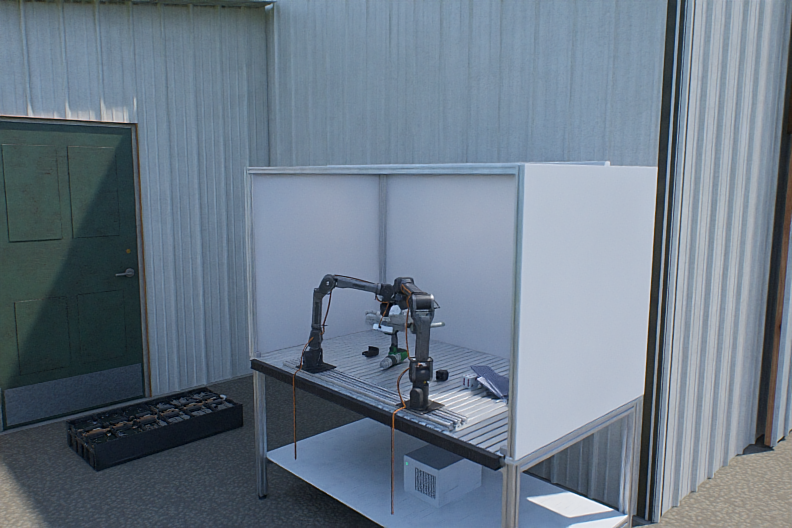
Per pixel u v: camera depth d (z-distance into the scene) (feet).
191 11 15.617
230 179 16.875
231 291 17.243
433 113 12.969
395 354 10.127
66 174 14.129
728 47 10.209
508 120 11.613
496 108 11.721
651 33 9.565
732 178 11.020
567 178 6.925
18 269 13.676
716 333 11.318
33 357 14.049
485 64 11.890
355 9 14.431
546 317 6.920
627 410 8.701
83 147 14.302
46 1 13.502
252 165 17.280
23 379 13.966
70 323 14.511
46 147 13.792
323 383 9.298
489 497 9.529
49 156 13.850
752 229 12.027
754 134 11.407
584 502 9.393
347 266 11.943
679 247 9.842
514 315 6.636
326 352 10.894
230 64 16.534
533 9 10.953
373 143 14.403
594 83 10.317
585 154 10.551
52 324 14.244
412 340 11.706
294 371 9.801
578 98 10.551
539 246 6.683
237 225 17.159
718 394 11.550
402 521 8.860
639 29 9.693
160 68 15.300
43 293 14.061
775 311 13.430
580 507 9.251
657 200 9.727
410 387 9.113
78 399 14.802
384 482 9.983
